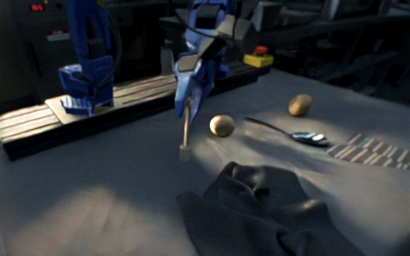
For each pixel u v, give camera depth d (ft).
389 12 5.767
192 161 1.397
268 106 1.966
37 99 7.147
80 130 1.582
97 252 0.945
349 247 0.940
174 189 1.218
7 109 8.256
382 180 1.250
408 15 5.933
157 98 1.789
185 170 1.334
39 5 5.402
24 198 1.179
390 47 6.852
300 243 0.880
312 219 1.023
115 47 7.708
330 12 4.160
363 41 6.452
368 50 6.300
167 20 4.431
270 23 3.406
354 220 1.049
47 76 6.272
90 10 1.175
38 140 1.436
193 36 1.198
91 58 1.289
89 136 1.626
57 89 6.593
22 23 5.382
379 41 6.251
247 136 1.605
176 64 1.204
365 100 2.051
